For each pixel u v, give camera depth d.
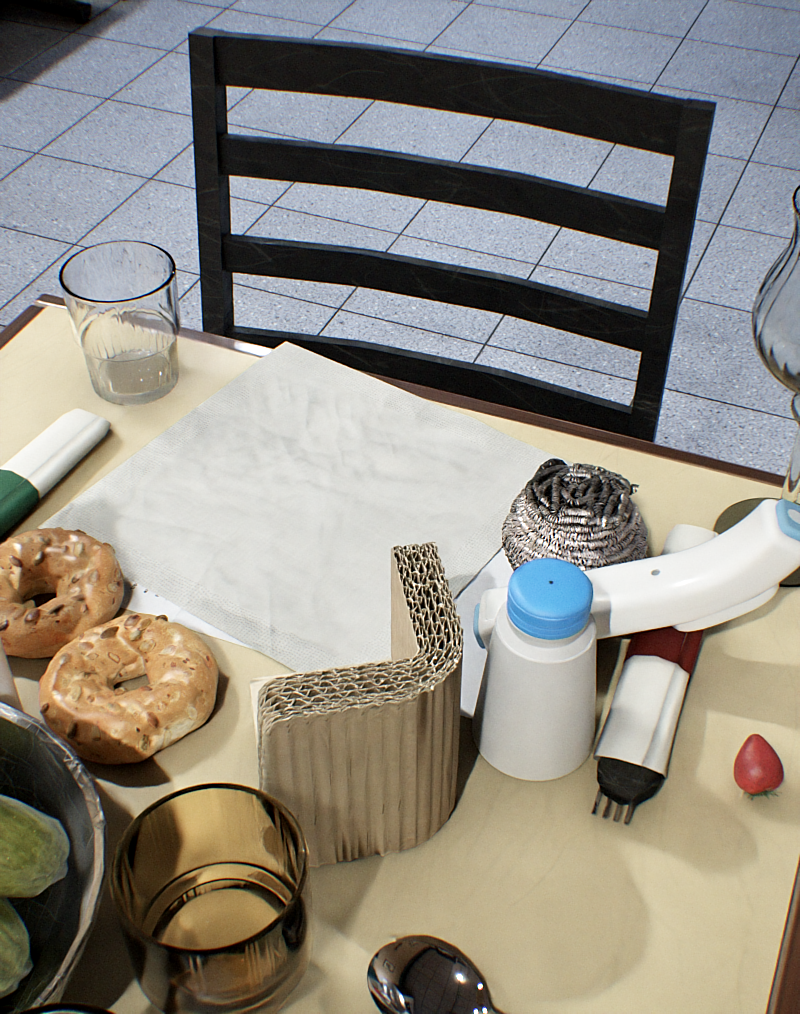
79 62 2.999
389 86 1.061
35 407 0.863
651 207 1.030
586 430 0.847
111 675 0.679
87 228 2.467
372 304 2.284
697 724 0.673
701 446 2.004
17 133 2.745
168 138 2.730
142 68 2.976
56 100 2.858
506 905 0.597
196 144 1.118
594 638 0.607
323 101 2.856
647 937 0.585
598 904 0.597
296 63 1.066
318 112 2.818
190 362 0.899
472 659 0.704
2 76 2.945
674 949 0.581
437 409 0.860
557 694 0.609
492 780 0.647
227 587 0.741
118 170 2.630
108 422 0.832
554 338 2.210
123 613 0.728
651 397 1.109
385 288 1.163
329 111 2.821
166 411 0.860
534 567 0.601
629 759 0.628
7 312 2.264
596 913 0.594
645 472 0.816
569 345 2.196
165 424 0.850
